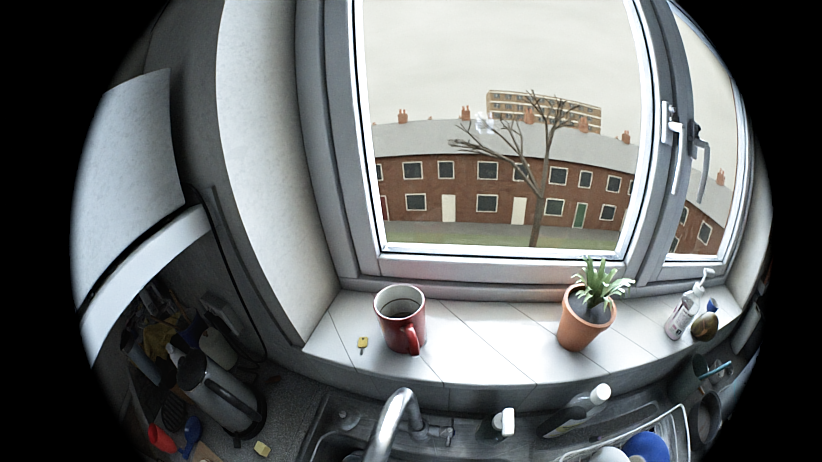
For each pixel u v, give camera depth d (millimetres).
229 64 138
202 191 214
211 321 364
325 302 442
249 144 223
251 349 511
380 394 408
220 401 243
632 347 262
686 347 187
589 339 268
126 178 75
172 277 518
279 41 202
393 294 368
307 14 199
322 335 382
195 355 254
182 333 358
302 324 361
